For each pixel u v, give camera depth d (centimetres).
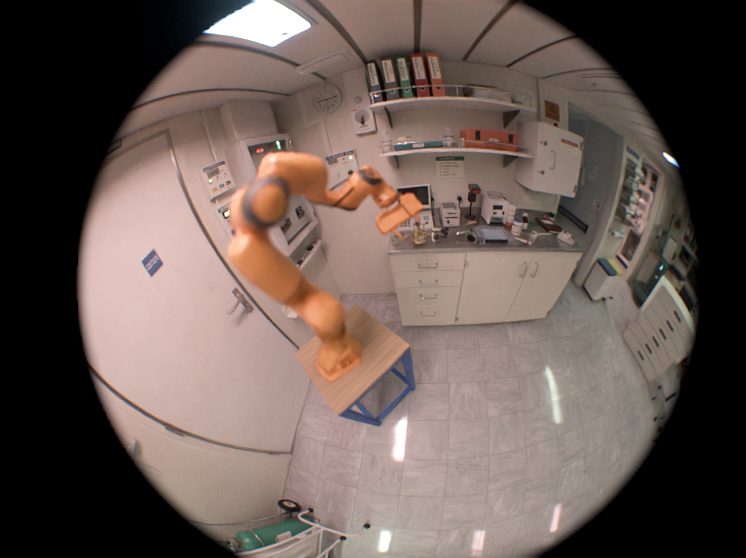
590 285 137.3
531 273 102.2
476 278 112.4
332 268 191.9
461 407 108.6
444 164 108.2
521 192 109.4
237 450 49.8
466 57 45.5
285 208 29.4
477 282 114.7
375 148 106.2
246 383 75.8
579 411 68.6
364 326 84.5
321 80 65.6
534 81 43.4
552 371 104.6
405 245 107.4
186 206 44.1
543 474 46.8
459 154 101.3
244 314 83.8
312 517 47.0
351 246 169.1
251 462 54.5
